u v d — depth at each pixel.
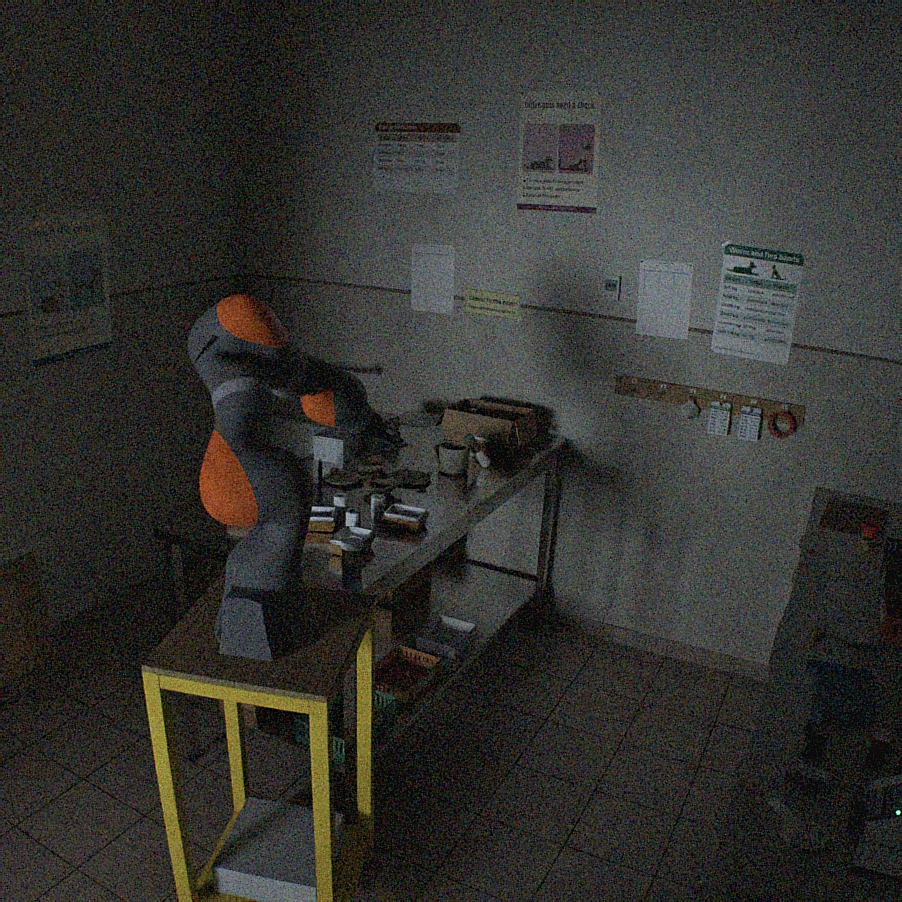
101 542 3.576
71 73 2.929
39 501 3.227
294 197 3.861
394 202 3.625
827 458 3.045
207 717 3.016
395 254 3.691
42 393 3.148
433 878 2.335
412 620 3.331
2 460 3.029
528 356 3.524
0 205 2.797
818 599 2.210
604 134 3.121
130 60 3.166
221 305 1.924
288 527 1.791
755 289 3.014
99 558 3.579
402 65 3.428
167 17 3.277
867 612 2.141
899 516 2.820
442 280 3.617
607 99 3.076
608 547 3.581
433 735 3.006
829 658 1.920
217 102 3.670
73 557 3.440
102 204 3.224
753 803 1.437
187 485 4.026
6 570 3.113
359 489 2.865
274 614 1.802
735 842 1.341
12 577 3.137
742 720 3.122
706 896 1.224
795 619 2.104
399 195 3.604
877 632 2.038
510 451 3.304
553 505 3.594
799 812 1.408
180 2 3.317
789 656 1.930
